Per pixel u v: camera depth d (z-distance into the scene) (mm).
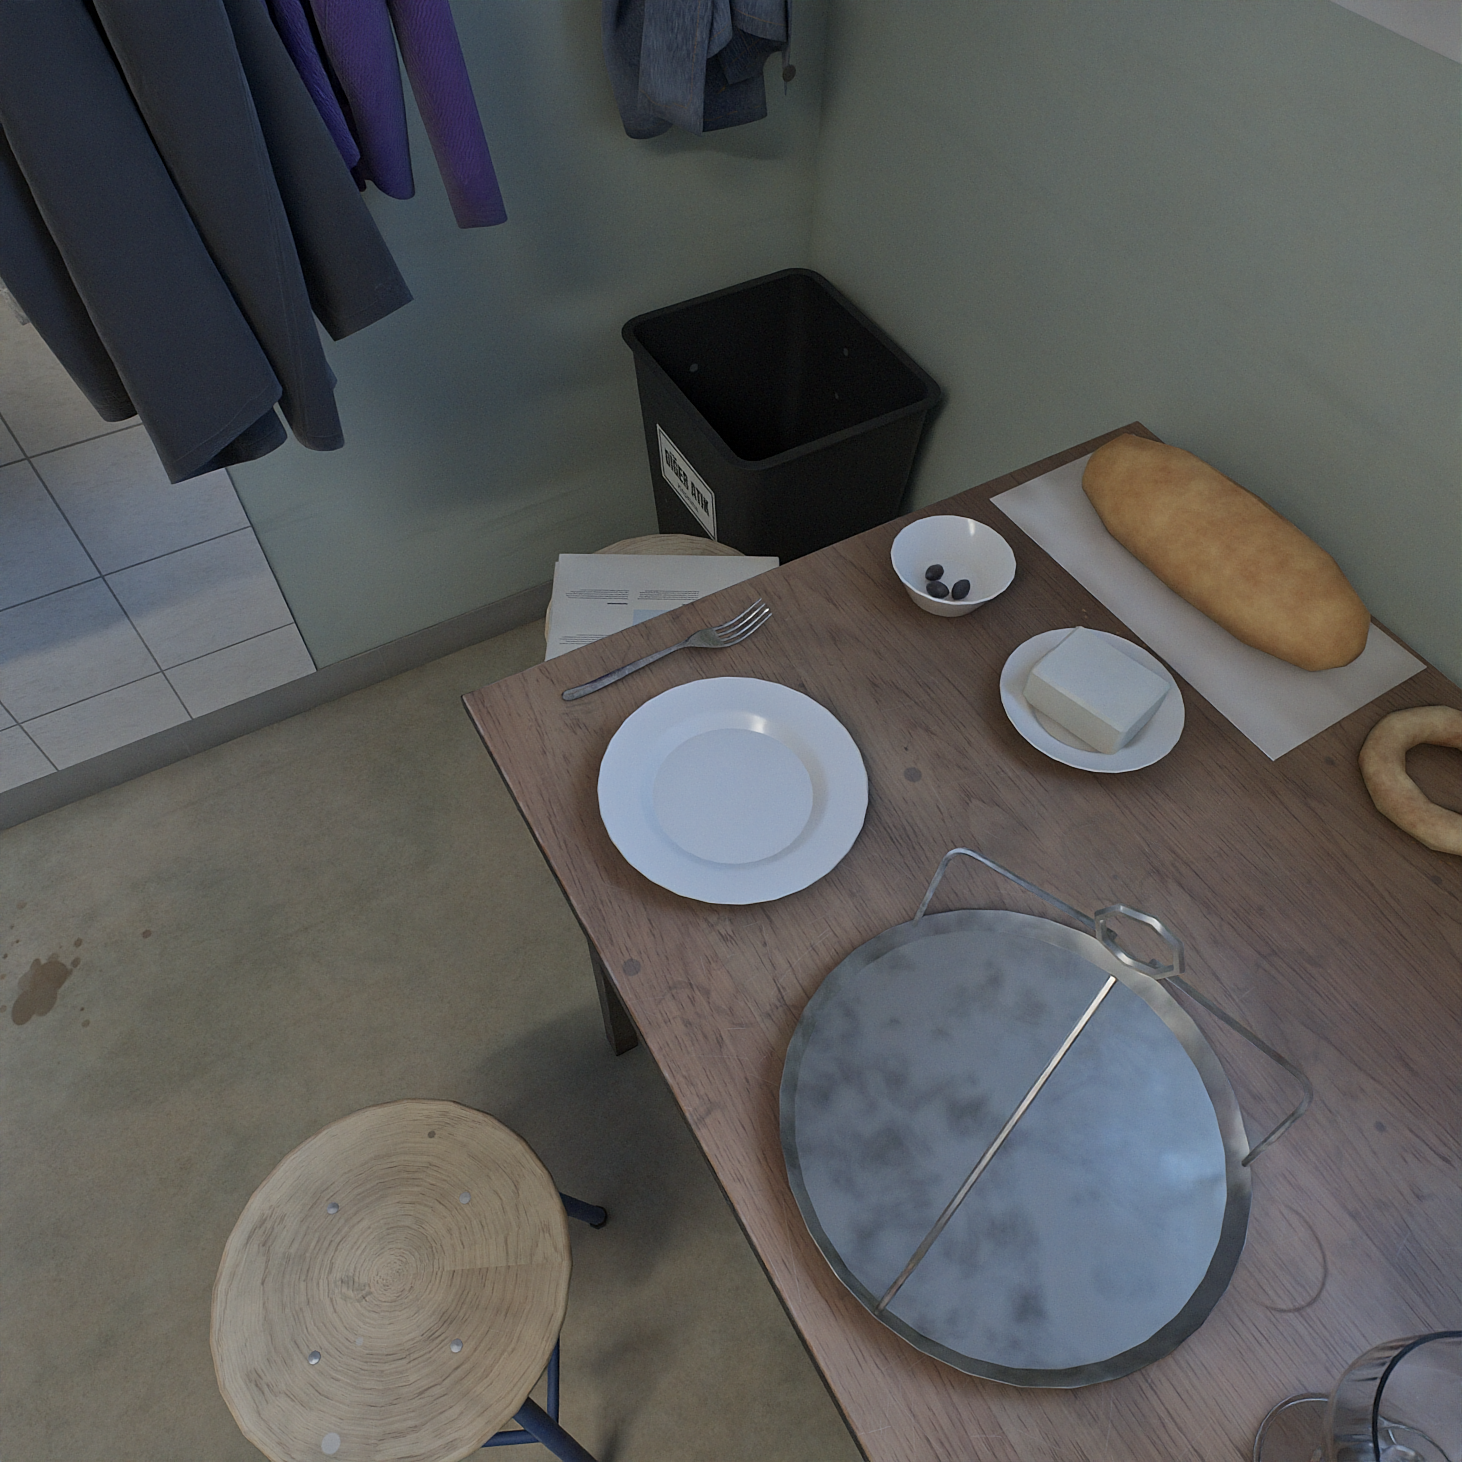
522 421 1645
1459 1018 775
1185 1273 674
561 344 1581
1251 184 991
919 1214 693
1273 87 938
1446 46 811
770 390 1764
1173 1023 764
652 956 797
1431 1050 761
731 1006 775
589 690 936
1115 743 874
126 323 932
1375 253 917
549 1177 975
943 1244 683
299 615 1698
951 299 1429
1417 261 890
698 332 1617
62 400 1288
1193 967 795
